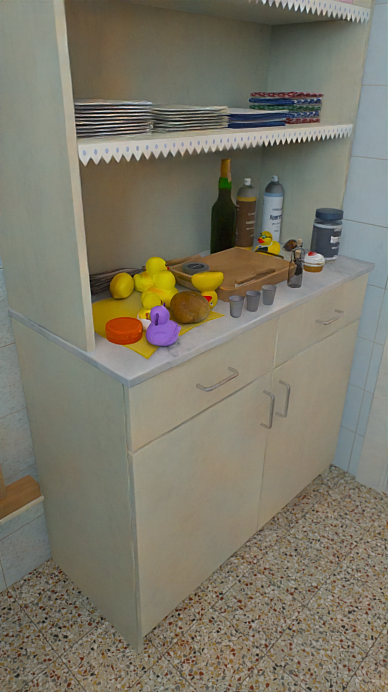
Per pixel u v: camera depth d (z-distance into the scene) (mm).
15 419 1350
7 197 1041
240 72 1511
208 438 1227
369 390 1828
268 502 1628
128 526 1152
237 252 1574
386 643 1408
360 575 1600
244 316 1196
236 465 1381
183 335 1099
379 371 1753
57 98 812
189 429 1153
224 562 1634
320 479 1988
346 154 1509
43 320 1112
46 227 971
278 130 1226
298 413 1566
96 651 1373
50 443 1321
